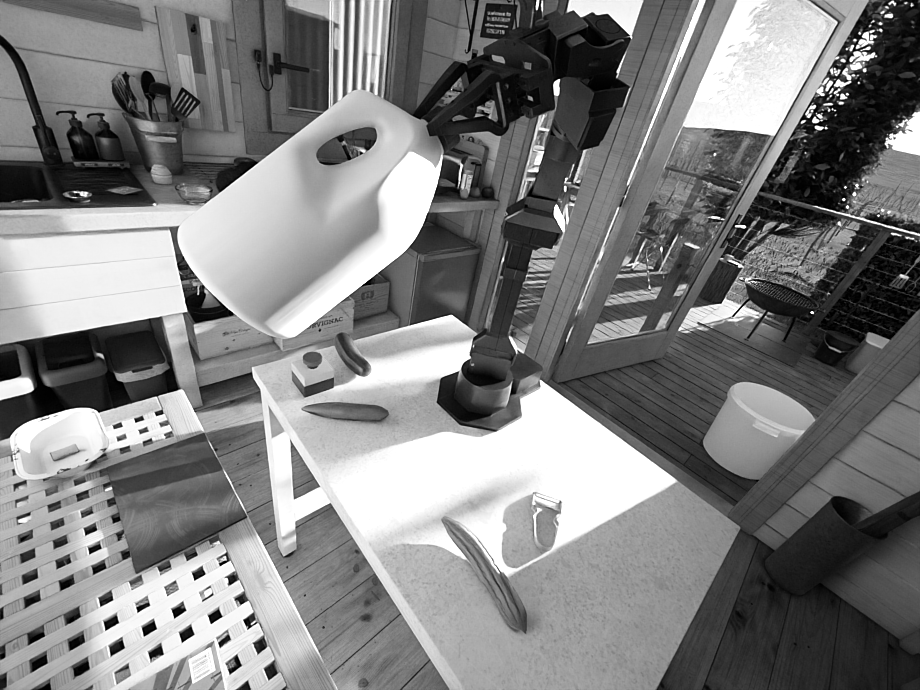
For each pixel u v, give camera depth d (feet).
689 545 2.384
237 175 4.479
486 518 2.274
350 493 2.241
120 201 3.926
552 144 1.708
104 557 2.510
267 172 1.159
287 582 4.055
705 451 7.060
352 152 5.920
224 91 5.198
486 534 2.191
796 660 4.375
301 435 2.514
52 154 4.206
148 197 4.109
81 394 4.873
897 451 4.380
